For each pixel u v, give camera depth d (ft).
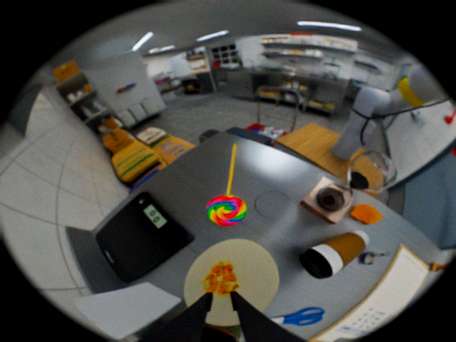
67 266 0.257
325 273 0.330
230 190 0.848
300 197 0.759
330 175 0.820
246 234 0.669
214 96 10.300
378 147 4.509
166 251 0.587
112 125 4.201
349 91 8.386
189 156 1.088
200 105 9.003
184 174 0.973
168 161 3.989
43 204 0.412
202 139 4.960
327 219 0.613
